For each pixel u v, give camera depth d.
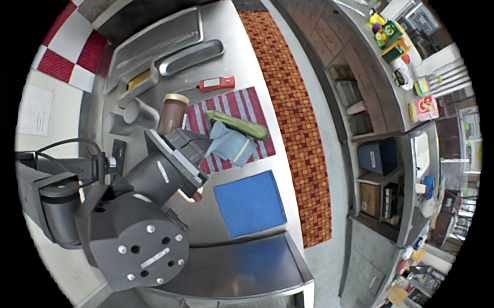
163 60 0.369
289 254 0.240
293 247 0.260
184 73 0.366
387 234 0.538
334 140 1.150
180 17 0.378
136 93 0.343
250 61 0.367
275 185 0.346
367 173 0.987
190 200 0.303
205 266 0.245
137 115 0.268
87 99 0.346
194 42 0.350
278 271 0.198
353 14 0.403
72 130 0.265
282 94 1.161
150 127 0.350
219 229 0.349
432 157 0.358
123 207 0.065
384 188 0.666
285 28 1.200
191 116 0.356
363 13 0.408
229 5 0.380
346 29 0.550
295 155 1.141
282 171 0.355
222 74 0.365
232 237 0.341
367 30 0.397
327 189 1.129
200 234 0.348
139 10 0.257
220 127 0.271
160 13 0.340
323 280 1.086
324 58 0.954
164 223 0.069
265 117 0.360
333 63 0.911
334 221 1.120
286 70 1.171
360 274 0.701
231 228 0.340
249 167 0.355
